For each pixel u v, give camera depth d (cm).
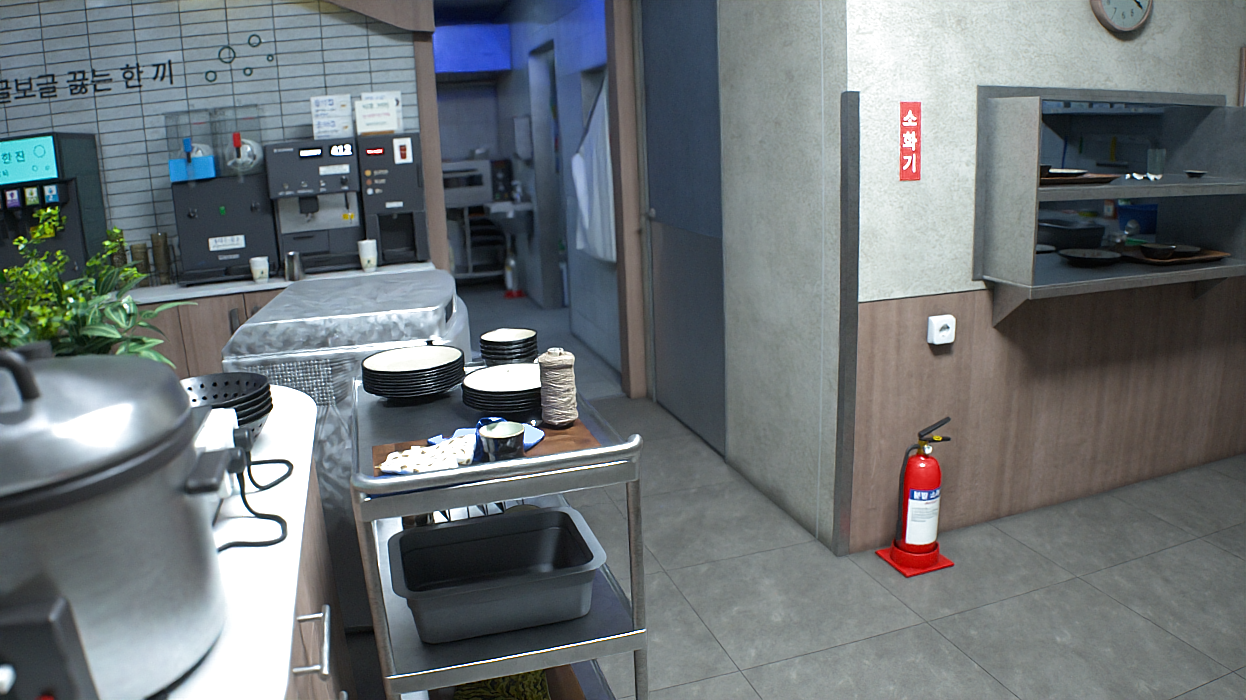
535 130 673.7
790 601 255.9
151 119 364.2
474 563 175.9
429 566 173.4
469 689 185.5
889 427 274.0
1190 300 302.8
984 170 260.5
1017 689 204.2
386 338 227.0
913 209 257.1
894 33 241.2
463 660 147.4
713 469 361.6
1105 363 296.3
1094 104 447.7
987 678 210.2
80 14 343.5
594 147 472.9
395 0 369.6
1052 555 269.1
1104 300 289.0
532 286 751.6
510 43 724.7
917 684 211.0
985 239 266.0
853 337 261.6
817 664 223.5
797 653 229.2
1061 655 215.9
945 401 278.2
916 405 275.1
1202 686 194.7
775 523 308.5
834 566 274.9
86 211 337.2
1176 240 312.1
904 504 266.4
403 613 163.5
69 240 329.1
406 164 353.0
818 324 276.9
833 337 268.6
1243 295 312.0
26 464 63.5
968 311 272.2
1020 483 297.5
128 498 71.1
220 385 152.8
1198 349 310.6
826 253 266.3
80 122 355.0
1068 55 260.4
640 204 438.0
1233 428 329.1
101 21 347.1
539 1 601.8
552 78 712.6
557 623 158.3
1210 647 209.8
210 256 351.8
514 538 177.5
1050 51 258.1
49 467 64.6
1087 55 262.6
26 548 64.3
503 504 212.4
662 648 235.9
